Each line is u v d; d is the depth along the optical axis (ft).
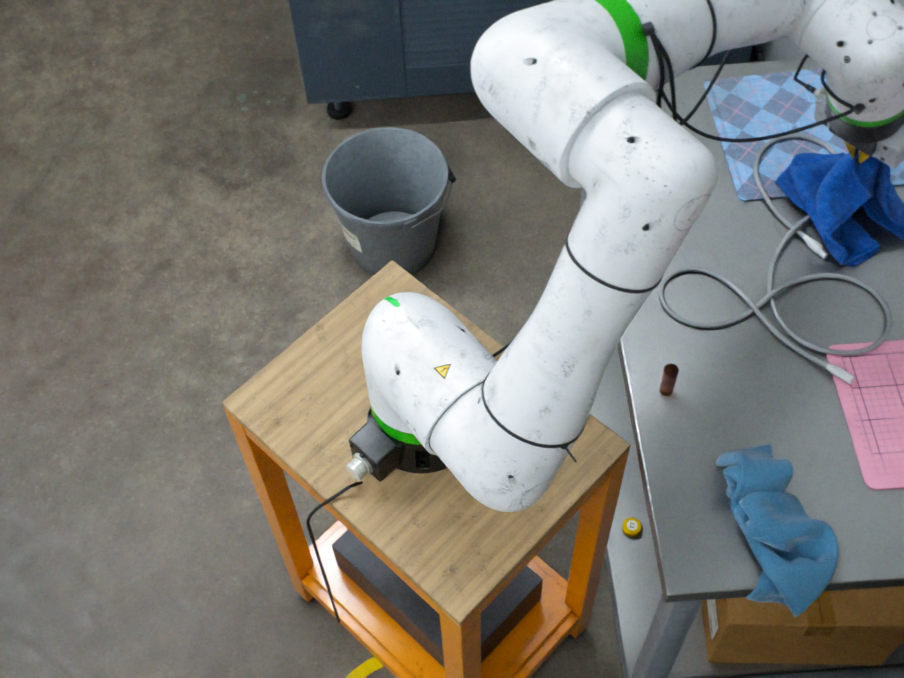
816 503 4.808
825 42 4.342
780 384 5.118
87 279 8.796
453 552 4.857
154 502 7.777
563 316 3.787
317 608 7.346
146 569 7.521
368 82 9.112
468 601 4.741
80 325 8.570
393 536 4.904
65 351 8.449
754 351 5.214
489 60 3.692
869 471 4.870
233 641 7.248
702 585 4.630
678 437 4.989
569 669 7.096
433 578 4.798
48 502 7.800
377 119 9.612
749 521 4.638
